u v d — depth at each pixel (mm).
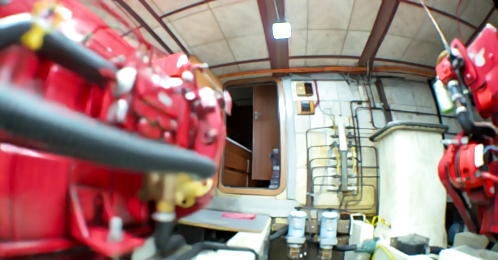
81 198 333
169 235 403
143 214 527
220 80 1693
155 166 235
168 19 1020
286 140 1500
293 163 1412
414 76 930
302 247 1306
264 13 894
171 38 1216
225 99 685
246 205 1508
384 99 1138
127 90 326
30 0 184
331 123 1340
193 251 490
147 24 1055
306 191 1361
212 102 537
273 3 804
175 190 393
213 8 919
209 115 534
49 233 265
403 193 693
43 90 281
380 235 815
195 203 510
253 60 1410
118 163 192
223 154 1725
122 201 459
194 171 313
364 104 1227
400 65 909
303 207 1311
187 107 511
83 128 150
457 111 236
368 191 1148
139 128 343
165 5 895
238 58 1423
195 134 534
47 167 273
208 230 1190
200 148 529
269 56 1317
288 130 1464
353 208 1123
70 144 141
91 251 376
